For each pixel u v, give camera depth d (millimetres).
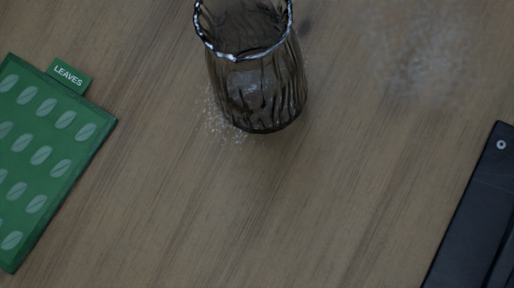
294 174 857
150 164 868
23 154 868
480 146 851
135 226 858
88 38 896
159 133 873
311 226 847
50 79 881
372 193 849
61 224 862
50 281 853
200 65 883
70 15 902
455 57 869
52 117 873
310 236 845
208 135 870
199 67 883
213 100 876
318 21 884
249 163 862
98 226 860
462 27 874
